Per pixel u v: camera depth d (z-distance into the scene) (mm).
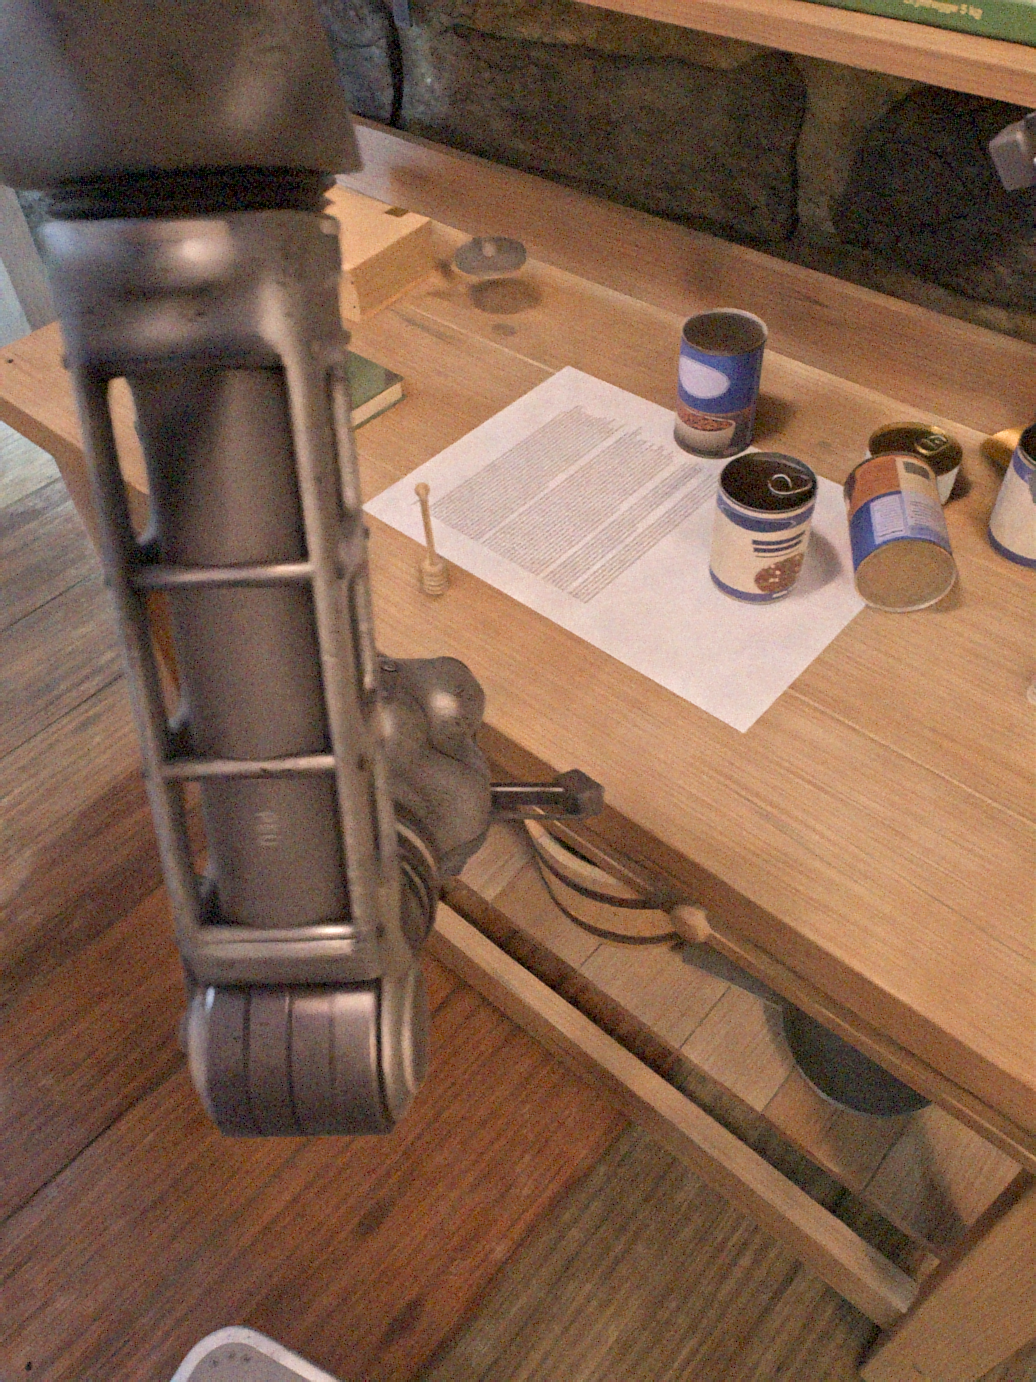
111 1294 1366
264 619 344
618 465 1031
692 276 1159
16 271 2568
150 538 361
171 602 352
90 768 1931
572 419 1084
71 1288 1373
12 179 306
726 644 871
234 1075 393
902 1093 1238
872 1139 1210
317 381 316
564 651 875
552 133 1220
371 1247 1387
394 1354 1306
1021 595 891
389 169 1383
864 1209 1387
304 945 379
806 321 1095
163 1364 1311
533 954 1646
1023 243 944
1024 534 888
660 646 873
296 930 382
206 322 301
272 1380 1051
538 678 857
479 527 981
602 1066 1304
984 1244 866
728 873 732
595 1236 1382
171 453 326
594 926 1343
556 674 859
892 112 955
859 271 1087
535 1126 1476
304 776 360
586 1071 1356
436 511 1000
